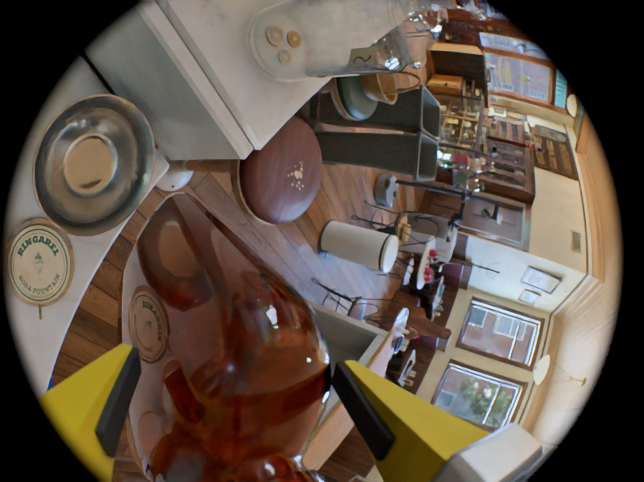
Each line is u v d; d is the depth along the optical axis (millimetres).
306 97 270
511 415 3652
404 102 1276
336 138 1604
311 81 267
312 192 848
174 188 1200
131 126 234
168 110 212
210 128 212
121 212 248
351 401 62
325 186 2260
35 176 144
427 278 2897
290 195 764
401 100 1282
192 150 265
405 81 3119
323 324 2025
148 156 252
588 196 3269
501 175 4130
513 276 4187
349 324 1842
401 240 2680
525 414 3504
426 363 5009
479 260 4453
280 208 751
